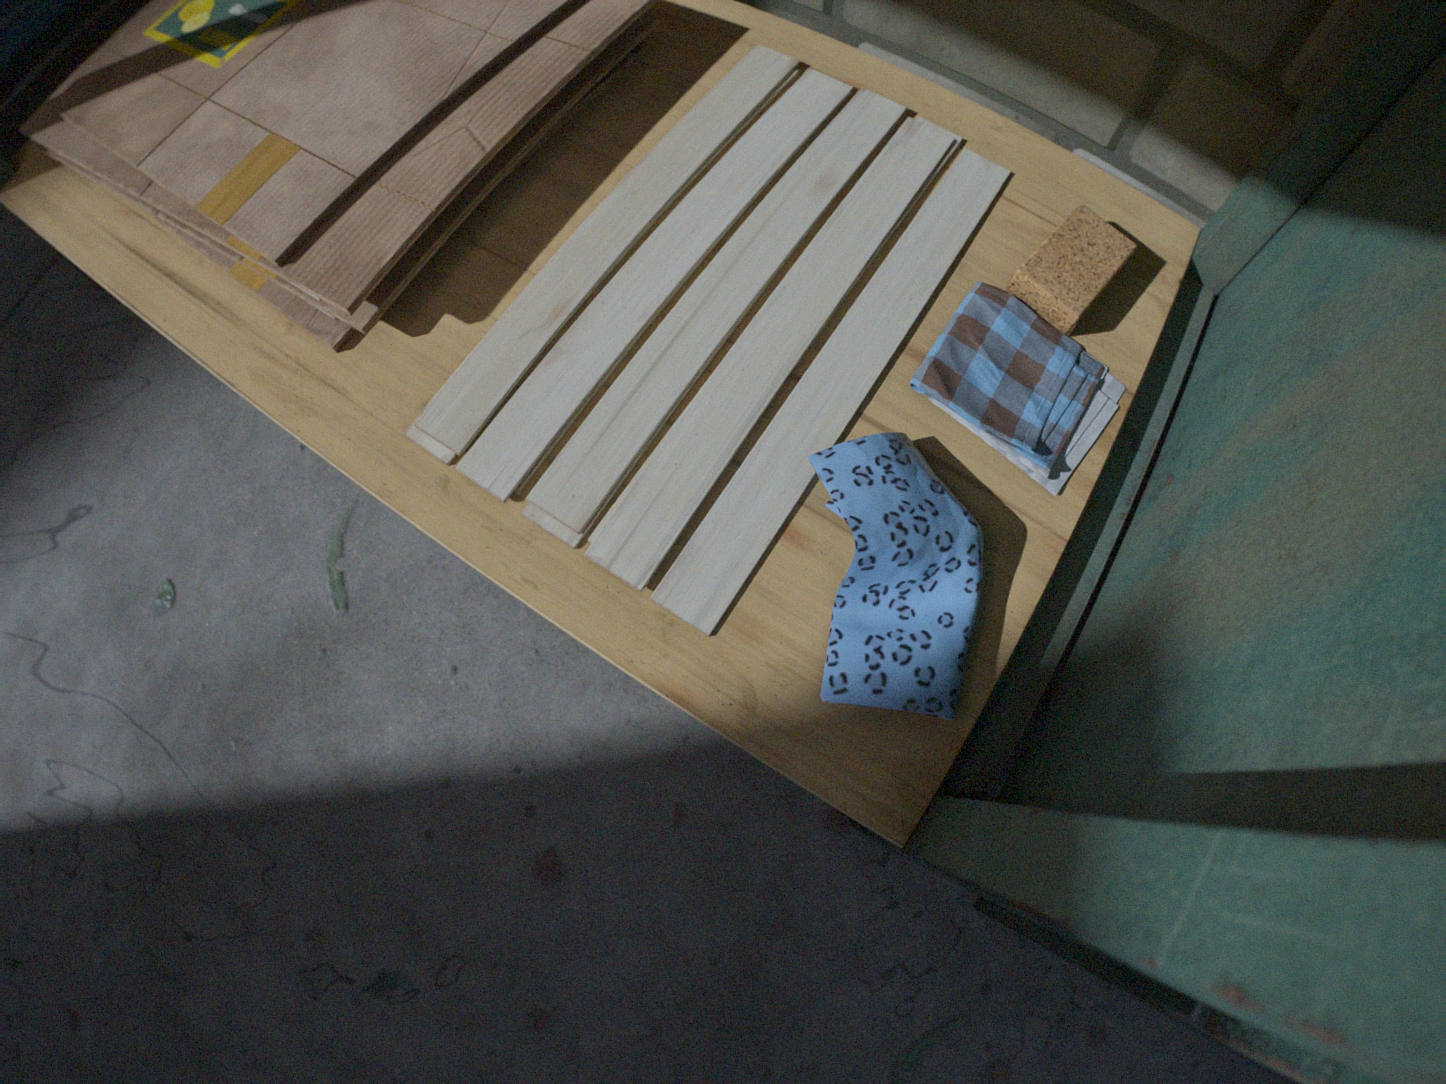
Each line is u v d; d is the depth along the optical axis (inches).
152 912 24.57
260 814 25.89
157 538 28.98
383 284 21.05
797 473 20.33
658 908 25.32
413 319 21.88
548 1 22.92
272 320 21.97
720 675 18.98
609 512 20.00
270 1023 23.61
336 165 20.76
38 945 23.78
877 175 23.15
